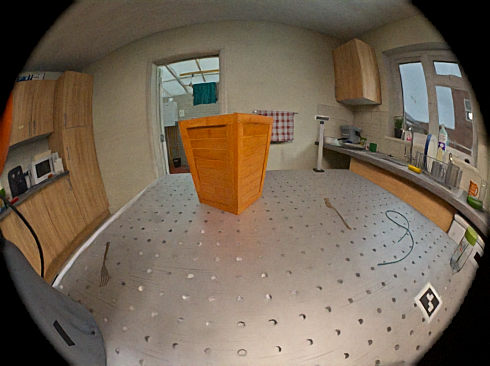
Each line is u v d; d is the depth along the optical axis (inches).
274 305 8.17
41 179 23.63
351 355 3.15
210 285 9.88
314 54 49.59
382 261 9.37
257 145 18.91
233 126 14.23
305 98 58.18
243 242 14.61
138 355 3.40
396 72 28.59
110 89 48.04
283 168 69.66
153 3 19.42
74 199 42.46
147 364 3.03
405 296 4.91
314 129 63.56
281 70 53.20
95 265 9.18
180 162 172.53
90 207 53.59
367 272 8.93
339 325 5.61
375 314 5.15
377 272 8.51
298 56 50.37
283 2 27.23
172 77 111.46
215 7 31.45
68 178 37.98
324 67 52.09
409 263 7.57
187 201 23.10
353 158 42.44
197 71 102.41
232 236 15.50
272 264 11.79
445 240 6.43
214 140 16.41
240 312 7.80
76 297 4.91
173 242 14.32
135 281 9.08
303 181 30.14
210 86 103.92
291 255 12.57
